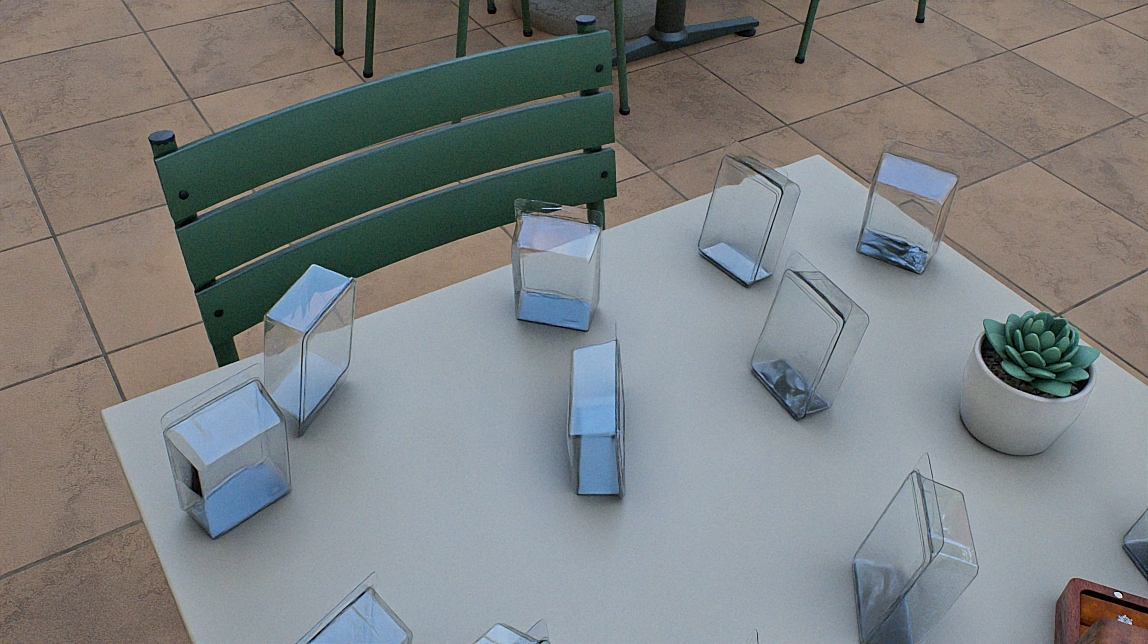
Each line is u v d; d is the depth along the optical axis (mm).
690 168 2381
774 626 647
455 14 2919
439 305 860
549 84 1073
